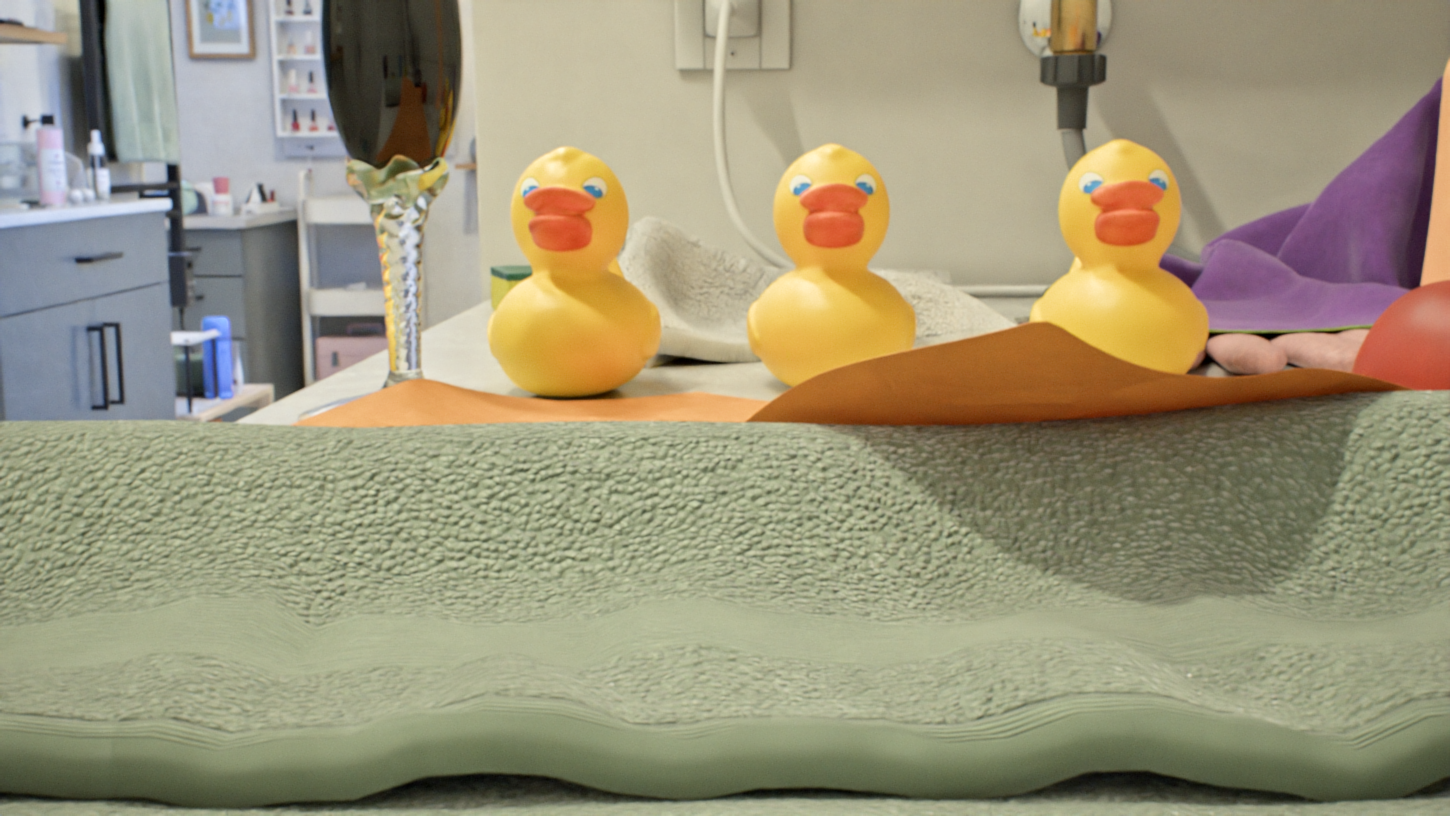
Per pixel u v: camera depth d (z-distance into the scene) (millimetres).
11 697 284
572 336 702
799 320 710
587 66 1232
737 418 662
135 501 354
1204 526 347
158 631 317
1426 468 353
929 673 295
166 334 4262
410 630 324
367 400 650
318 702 290
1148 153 716
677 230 892
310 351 6486
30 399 3562
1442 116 658
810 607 334
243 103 6622
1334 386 370
